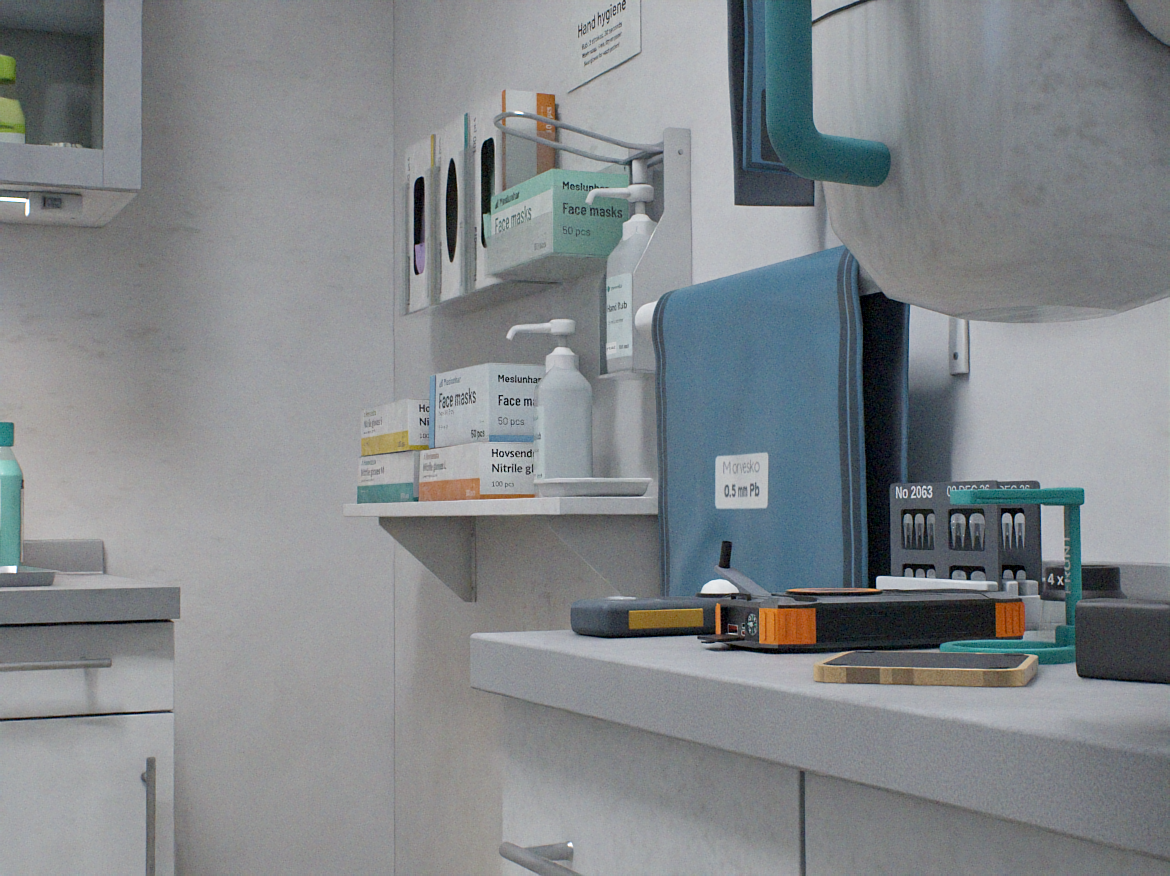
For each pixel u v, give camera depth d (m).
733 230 1.784
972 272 0.597
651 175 1.945
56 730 2.016
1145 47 0.587
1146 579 1.212
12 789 1.993
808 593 1.032
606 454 2.060
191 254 2.679
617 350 1.866
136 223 2.646
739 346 1.564
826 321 1.433
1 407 2.554
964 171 0.580
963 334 1.418
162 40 2.675
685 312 1.659
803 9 0.579
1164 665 0.805
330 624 2.743
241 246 2.711
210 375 2.683
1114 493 1.260
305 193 2.757
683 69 1.891
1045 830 0.640
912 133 0.592
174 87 2.679
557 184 1.944
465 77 2.519
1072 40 0.570
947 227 0.592
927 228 0.598
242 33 2.727
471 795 2.459
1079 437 1.296
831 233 1.613
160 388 2.650
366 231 2.796
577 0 2.148
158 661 2.067
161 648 2.069
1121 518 1.253
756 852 0.875
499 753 2.363
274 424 2.720
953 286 0.610
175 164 2.675
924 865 0.744
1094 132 0.576
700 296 1.637
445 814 2.557
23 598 1.982
